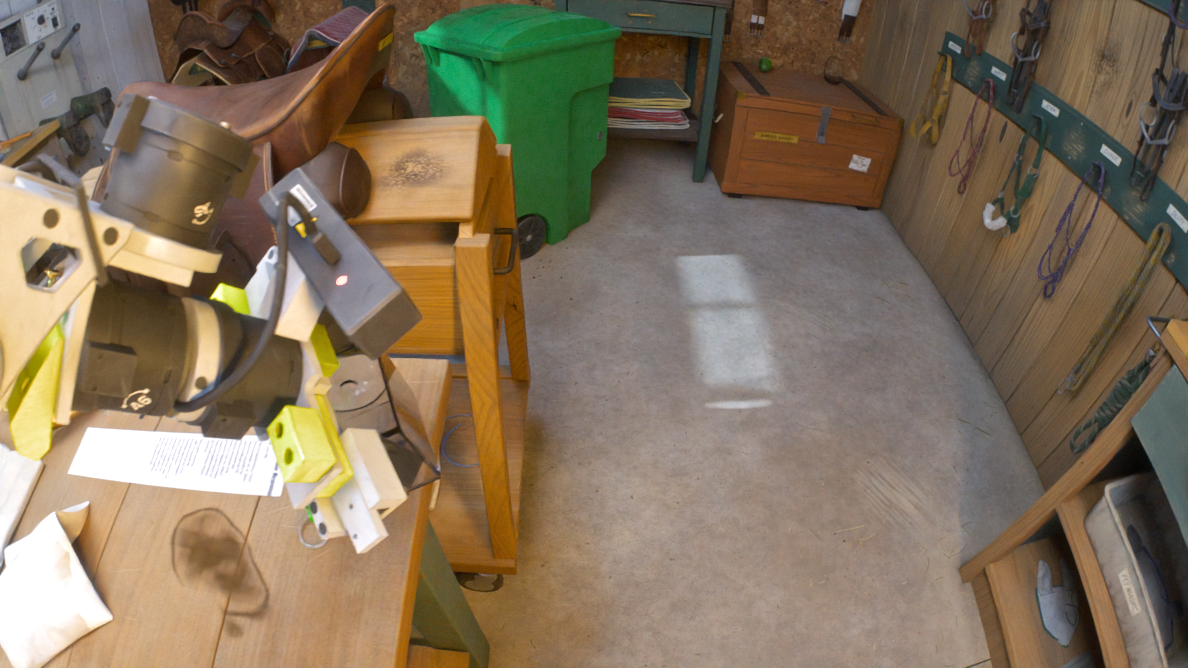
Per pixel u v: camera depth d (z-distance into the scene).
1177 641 0.446
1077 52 0.936
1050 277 1.146
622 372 1.569
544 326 1.701
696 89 2.536
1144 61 0.680
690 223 2.144
